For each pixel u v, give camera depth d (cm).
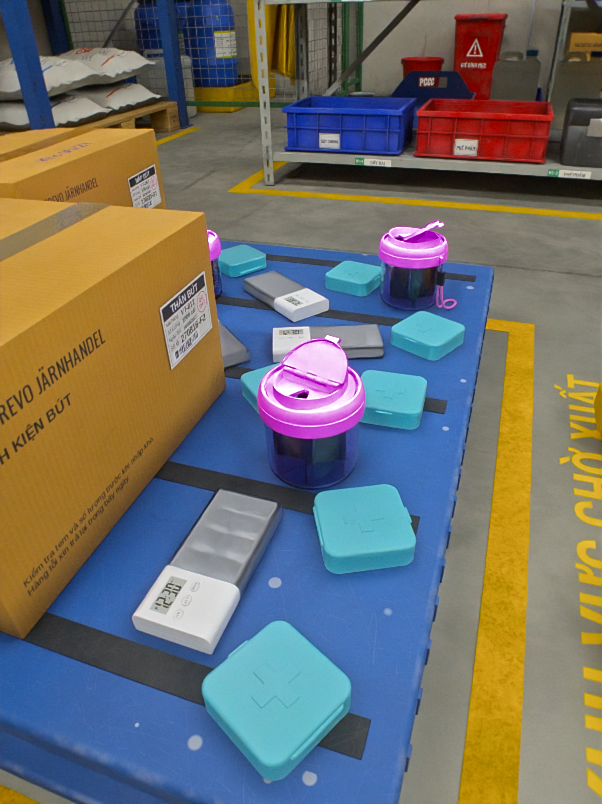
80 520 52.2
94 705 43.0
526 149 185.3
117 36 378.8
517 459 85.9
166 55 306.0
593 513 76.7
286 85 430.9
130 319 54.4
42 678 44.8
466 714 55.6
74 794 48.7
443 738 53.8
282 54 222.9
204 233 64.9
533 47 367.2
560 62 223.9
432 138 192.8
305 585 51.6
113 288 51.1
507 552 71.7
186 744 40.5
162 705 42.9
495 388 101.7
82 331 48.1
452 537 74.1
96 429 52.3
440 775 51.1
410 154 201.8
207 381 72.1
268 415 56.7
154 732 41.3
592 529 74.4
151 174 111.2
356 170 233.1
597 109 172.6
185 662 45.6
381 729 41.0
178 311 62.3
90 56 277.8
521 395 99.5
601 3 304.1
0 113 251.8
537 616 64.2
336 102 222.6
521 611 64.7
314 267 112.3
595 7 187.2
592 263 147.4
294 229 174.8
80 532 52.5
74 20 340.2
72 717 42.2
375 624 48.1
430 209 187.8
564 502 78.5
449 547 72.8
